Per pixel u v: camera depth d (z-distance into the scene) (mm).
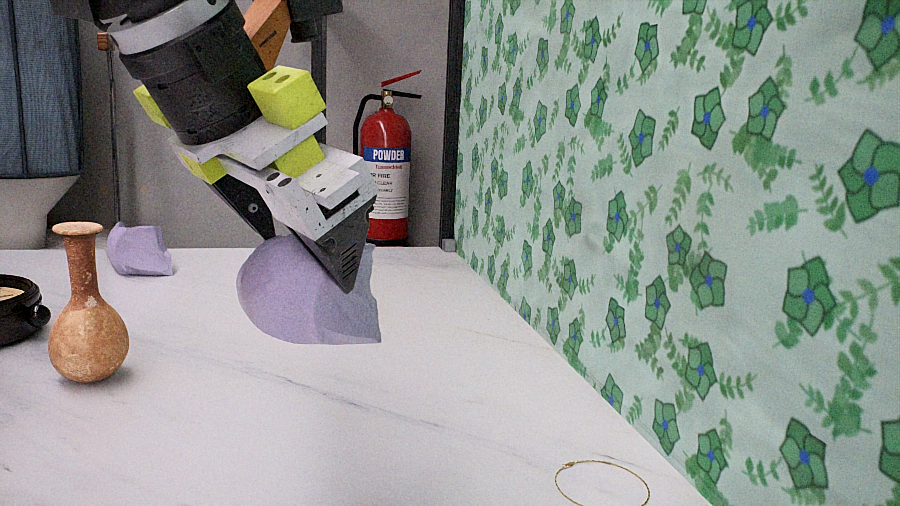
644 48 517
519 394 590
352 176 308
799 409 367
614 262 568
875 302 319
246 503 421
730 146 420
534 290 749
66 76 1552
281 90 310
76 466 452
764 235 392
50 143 1558
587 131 615
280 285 383
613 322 571
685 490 458
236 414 531
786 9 372
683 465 474
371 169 1937
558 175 680
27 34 1476
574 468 478
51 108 1541
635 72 531
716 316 436
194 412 531
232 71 324
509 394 589
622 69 551
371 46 2002
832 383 344
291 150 321
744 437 411
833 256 343
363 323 416
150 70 321
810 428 359
